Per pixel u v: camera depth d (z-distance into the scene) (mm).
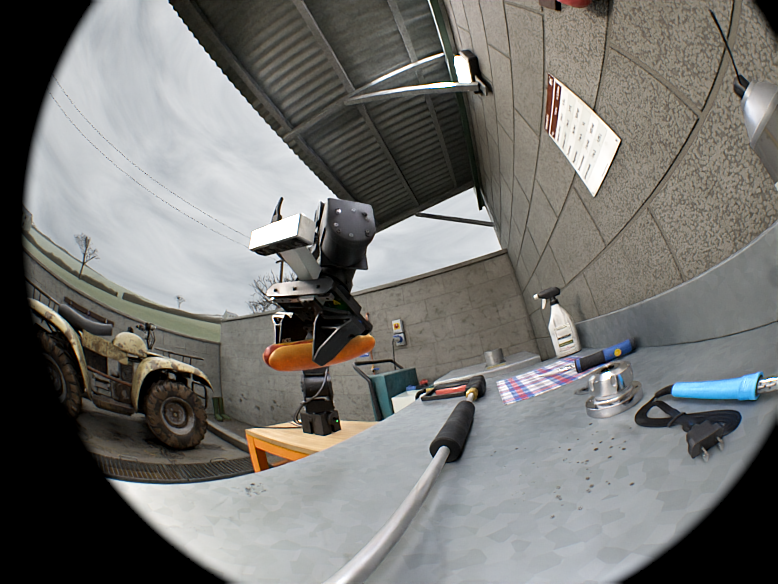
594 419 161
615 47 229
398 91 1212
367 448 249
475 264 2326
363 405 1935
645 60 182
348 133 1752
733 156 91
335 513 82
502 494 97
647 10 114
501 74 808
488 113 1259
